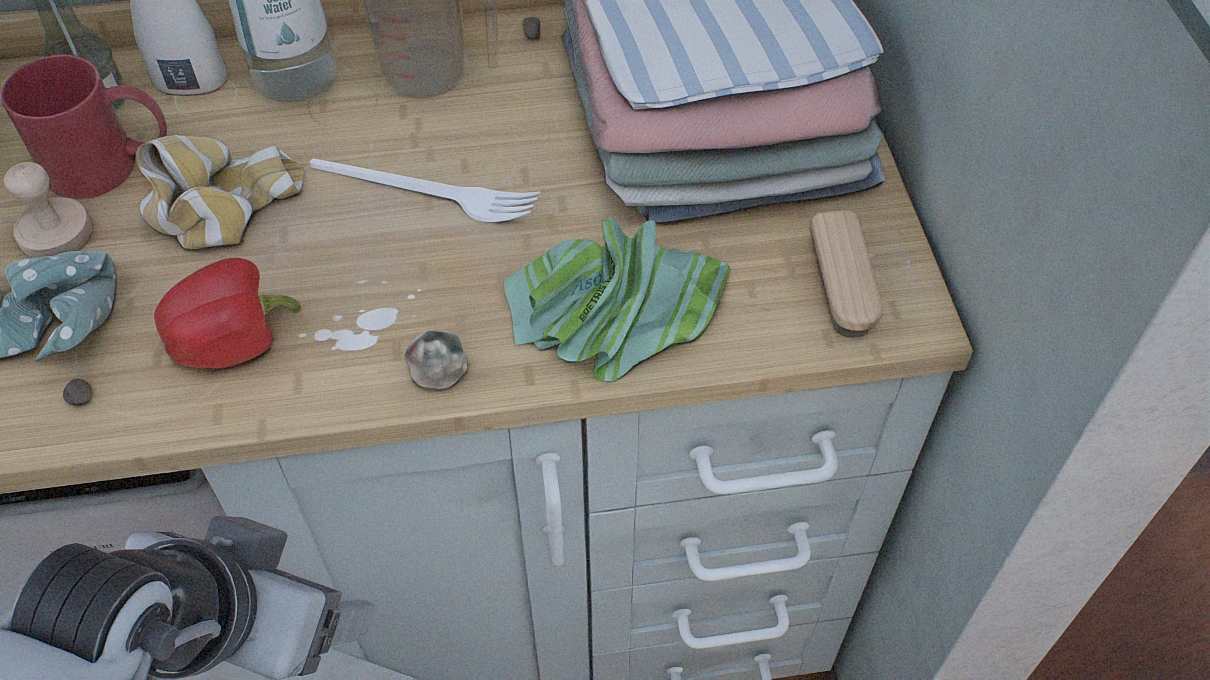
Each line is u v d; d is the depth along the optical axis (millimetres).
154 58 1101
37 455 900
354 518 1054
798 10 1042
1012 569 965
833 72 996
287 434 910
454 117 1118
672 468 1066
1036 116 815
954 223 980
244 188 1043
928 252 1015
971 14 899
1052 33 779
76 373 945
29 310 943
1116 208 726
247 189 1041
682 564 1216
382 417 919
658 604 1303
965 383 999
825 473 1019
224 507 995
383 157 1087
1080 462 828
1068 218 788
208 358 914
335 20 1191
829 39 1019
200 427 914
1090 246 763
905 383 997
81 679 487
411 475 1010
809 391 985
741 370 943
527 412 929
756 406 991
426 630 1268
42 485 911
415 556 1129
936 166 1004
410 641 1284
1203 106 628
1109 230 738
